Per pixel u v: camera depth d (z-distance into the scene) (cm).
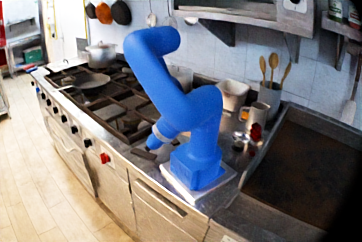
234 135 73.6
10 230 112.4
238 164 65.5
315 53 71.0
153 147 67.4
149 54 46.3
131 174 79.5
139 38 47.7
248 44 99.0
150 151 76.0
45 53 397.3
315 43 69.4
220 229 45.3
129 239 121.6
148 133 85.6
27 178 171.7
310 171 54.2
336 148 59.9
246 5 88.8
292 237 36.2
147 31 50.1
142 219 90.1
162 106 45.9
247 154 69.4
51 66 187.0
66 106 111.1
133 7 155.9
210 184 57.3
